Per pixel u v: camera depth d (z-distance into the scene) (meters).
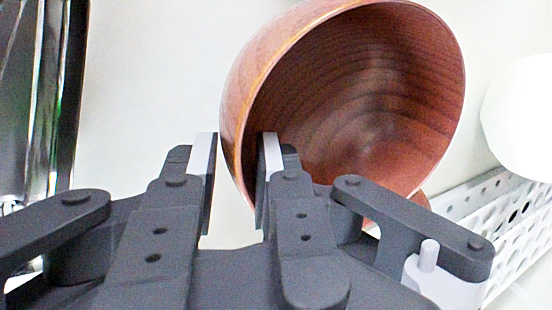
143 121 0.155
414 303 0.084
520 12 0.333
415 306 0.083
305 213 0.096
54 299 0.086
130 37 0.143
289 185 0.116
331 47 0.194
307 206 0.099
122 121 0.150
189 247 0.077
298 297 0.068
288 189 0.114
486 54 0.318
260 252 0.088
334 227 0.122
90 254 0.090
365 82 0.216
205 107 0.171
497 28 0.316
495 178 0.384
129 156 0.156
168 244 0.077
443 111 0.214
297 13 0.135
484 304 0.319
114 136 0.150
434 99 0.216
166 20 0.149
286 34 0.126
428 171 0.208
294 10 0.139
